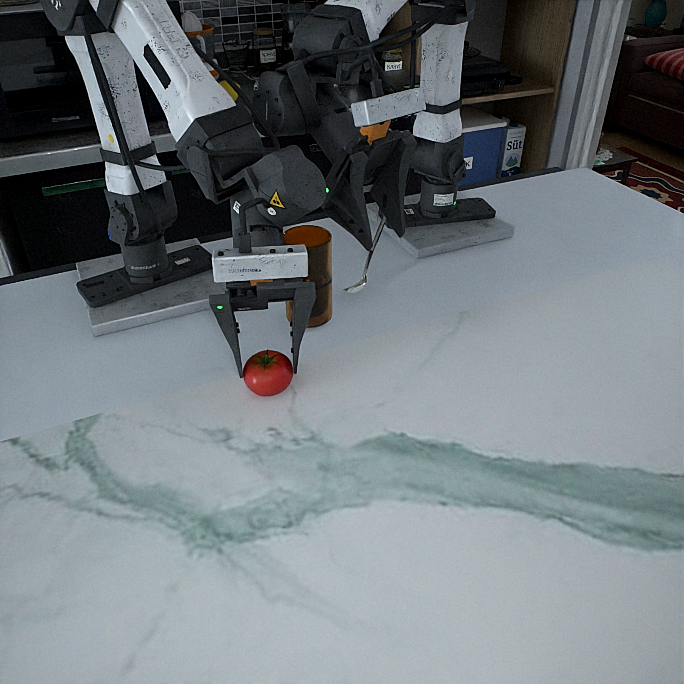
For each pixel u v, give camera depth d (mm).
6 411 713
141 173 795
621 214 1139
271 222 675
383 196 795
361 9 717
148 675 469
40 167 1368
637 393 731
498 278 952
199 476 631
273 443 668
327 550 560
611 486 617
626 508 595
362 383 749
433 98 932
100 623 503
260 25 1973
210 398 728
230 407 715
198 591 527
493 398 726
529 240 1054
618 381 749
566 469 636
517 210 1153
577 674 468
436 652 483
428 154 988
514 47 2312
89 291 873
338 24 709
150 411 710
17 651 483
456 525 581
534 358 787
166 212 840
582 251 1022
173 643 490
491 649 485
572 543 564
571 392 733
